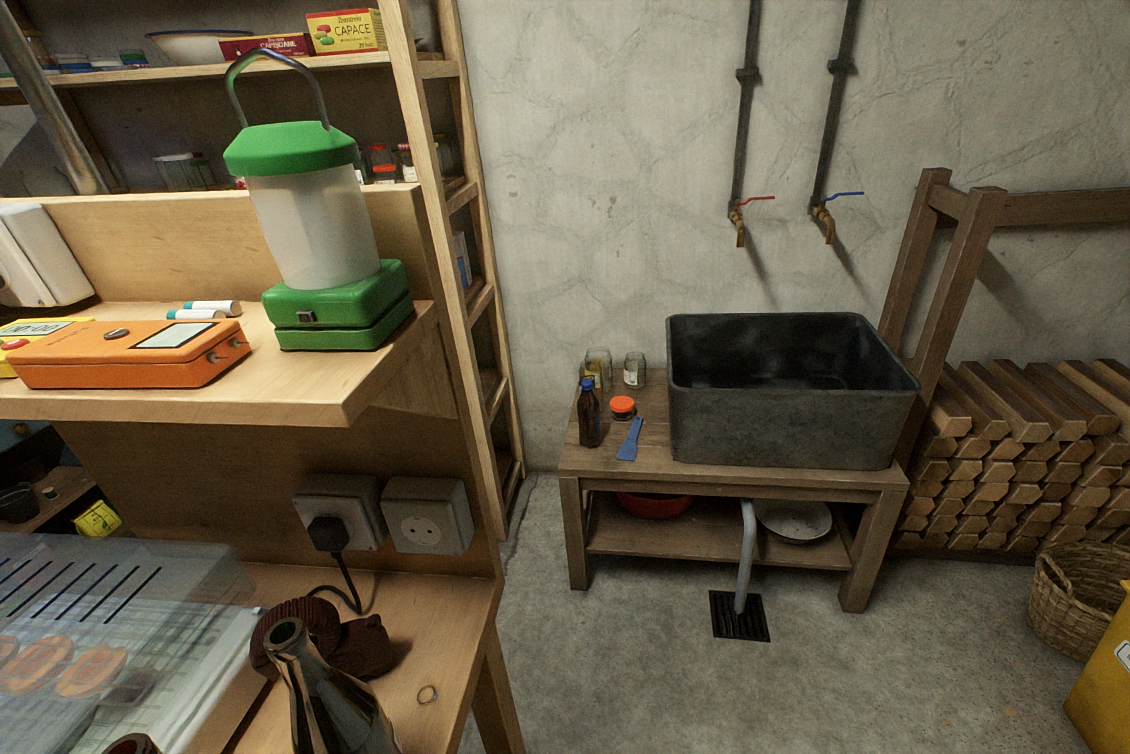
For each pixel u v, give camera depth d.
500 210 1.610
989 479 1.446
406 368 0.438
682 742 1.284
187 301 0.526
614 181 1.519
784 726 1.300
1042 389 1.459
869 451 1.272
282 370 0.384
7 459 1.800
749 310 1.669
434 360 0.494
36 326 0.446
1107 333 1.559
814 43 1.285
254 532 0.719
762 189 1.476
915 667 1.401
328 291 0.380
